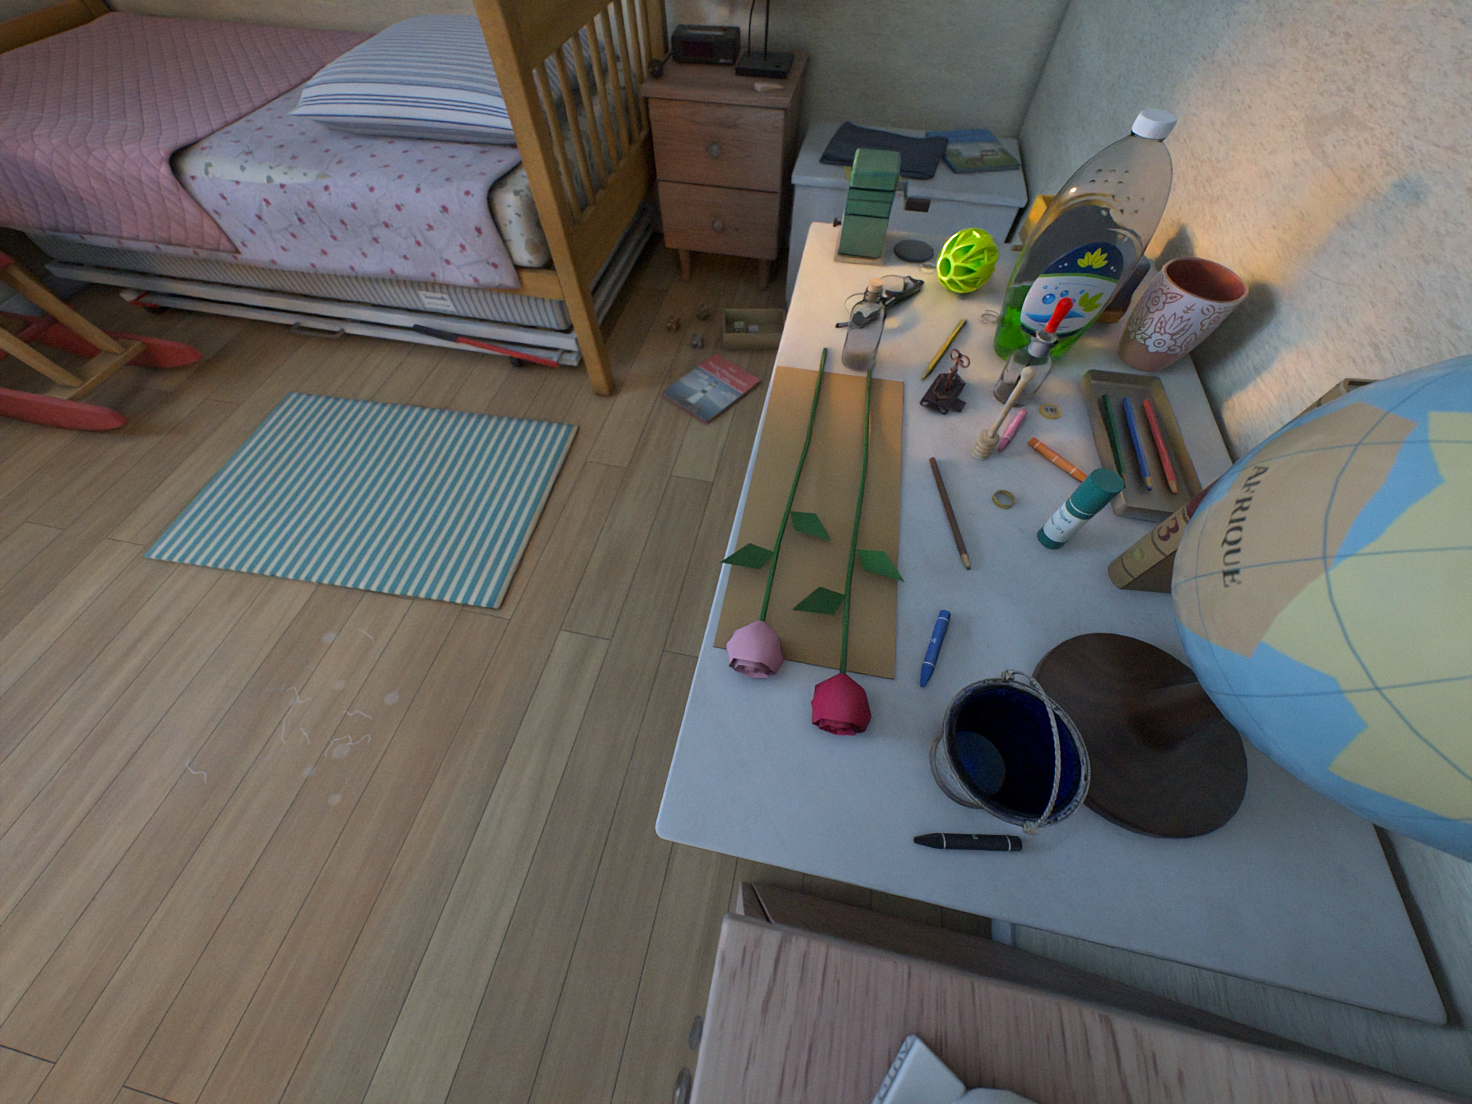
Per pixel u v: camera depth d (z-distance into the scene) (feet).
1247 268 1.885
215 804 3.122
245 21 5.588
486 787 3.177
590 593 3.882
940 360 2.022
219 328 5.539
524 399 4.980
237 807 3.114
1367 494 0.569
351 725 3.369
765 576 1.503
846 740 1.269
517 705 3.441
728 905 2.866
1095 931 1.071
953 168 4.527
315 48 5.091
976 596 1.479
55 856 2.977
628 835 3.043
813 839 1.157
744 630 1.286
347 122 3.853
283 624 3.741
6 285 5.388
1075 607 1.462
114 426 4.499
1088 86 3.582
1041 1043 0.594
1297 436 0.687
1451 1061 1.016
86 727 3.357
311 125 4.159
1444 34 1.362
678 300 5.833
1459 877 1.051
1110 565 1.519
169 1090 2.473
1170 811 1.139
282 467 4.493
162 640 3.673
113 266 5.267
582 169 3.921
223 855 2.983
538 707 3.434
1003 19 4.440
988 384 1.950
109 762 3.245
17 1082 2.486
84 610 3.794
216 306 5.395
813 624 1.424
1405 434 0.569
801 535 1.579
